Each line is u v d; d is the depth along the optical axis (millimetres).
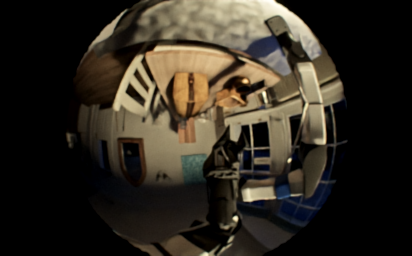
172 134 1730
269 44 170
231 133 1337
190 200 1560
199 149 1813
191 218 1123
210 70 345
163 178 1526
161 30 127
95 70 390
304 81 102
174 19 103
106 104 1347
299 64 97
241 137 362
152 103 1712
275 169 824
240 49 223
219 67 326
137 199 1222
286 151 741
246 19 101
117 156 1301
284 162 741
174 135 1737
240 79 355
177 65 291
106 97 1166
